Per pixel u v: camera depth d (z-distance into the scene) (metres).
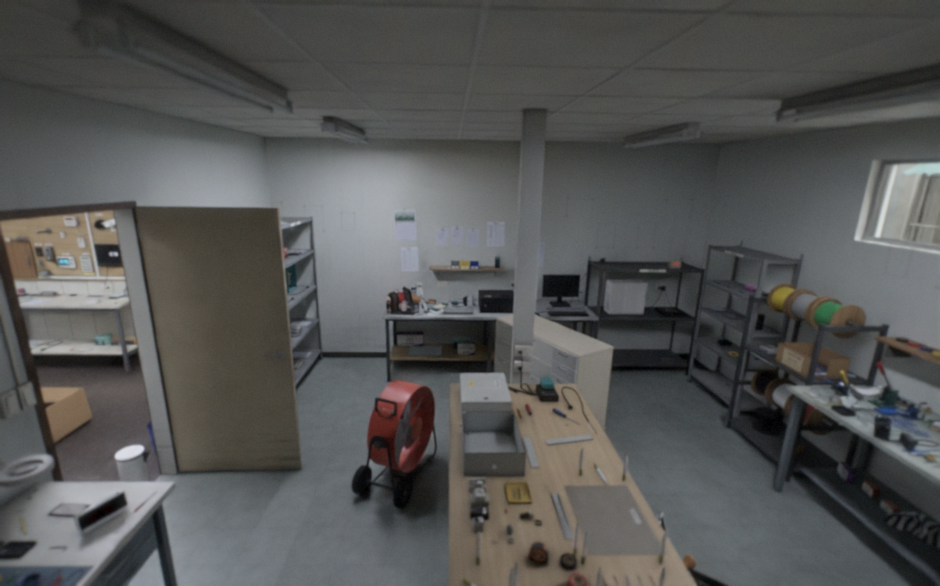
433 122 3.531
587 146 5.169
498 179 5.242
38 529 1.926
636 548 1.771
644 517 1.934
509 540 1.801
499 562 1.697
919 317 2.985
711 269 5.361
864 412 2.829
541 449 2.409
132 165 2.968
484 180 5.242
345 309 5.607
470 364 5.605
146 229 3.019
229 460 3.496
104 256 5.287
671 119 3.162
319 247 5.402
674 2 1.083
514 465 2.171
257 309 3.202
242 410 3.394
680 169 5.256
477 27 1.275
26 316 5.546
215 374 3.309
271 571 2.641
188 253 3.075
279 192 5.229
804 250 3.957
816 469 3.330
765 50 1.468
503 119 3.290
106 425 4.140
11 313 2.153
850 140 3.511
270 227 3.061
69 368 5.330
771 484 3.462
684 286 5.621
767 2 1.075
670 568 1.682
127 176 2.923
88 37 1.143
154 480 3.409
